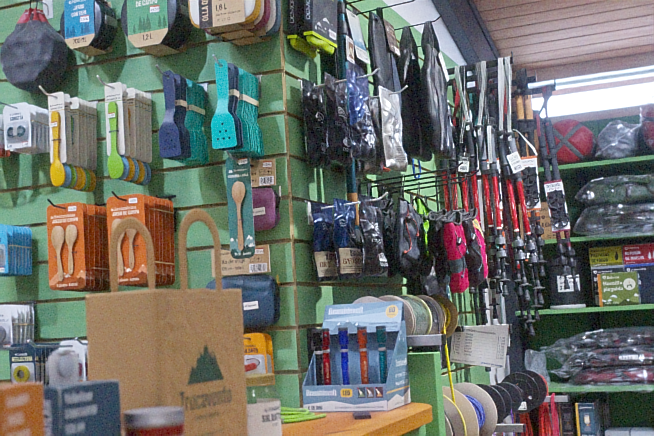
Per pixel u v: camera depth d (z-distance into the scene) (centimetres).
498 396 306.9
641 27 414.1
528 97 359.7
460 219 251.5
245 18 209.0
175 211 230.0
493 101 365.5
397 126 245.3
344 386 199.4
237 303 136.1
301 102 230.9
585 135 407.8
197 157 218.7
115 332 121.9
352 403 198.5
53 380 107.8
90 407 106.8
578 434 404.2
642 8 400.1
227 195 213.6
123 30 227.9
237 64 226.6
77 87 244.6
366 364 205.2
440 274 256.7
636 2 396.1
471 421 261.1
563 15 408.0
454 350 270.4
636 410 423.6
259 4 210.2
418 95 284.6
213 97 228.5
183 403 122.3
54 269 225.9
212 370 128.9
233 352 134.1
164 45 224.8
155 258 220.0
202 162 222.3
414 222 253.3
